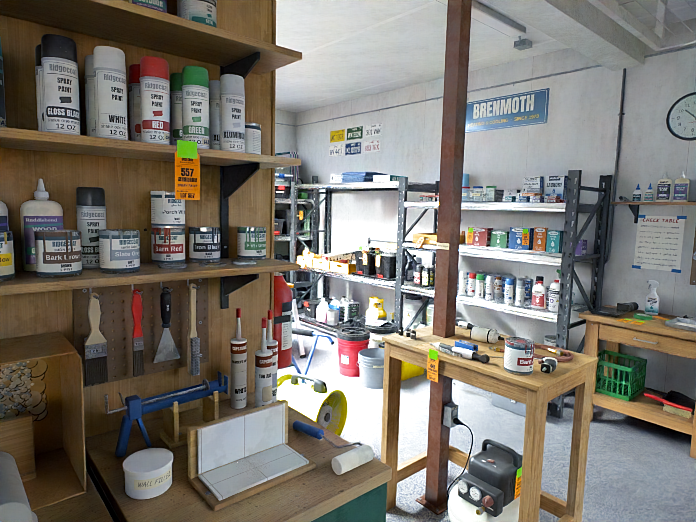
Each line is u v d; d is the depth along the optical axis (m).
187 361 1.385
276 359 1.417
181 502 0.978
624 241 3.644
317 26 3.567
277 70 4.758
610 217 3.712
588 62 3.779
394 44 3.915
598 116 3.742
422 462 2.515
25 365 1.105
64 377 1.114
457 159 2.213
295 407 2.817
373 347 4.455
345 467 1.087
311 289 6.599
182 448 1.193
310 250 6.208
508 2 2.491
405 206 4.506
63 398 1.138
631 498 2.513
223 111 1.204
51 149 1.065
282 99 6.054
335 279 6.380
